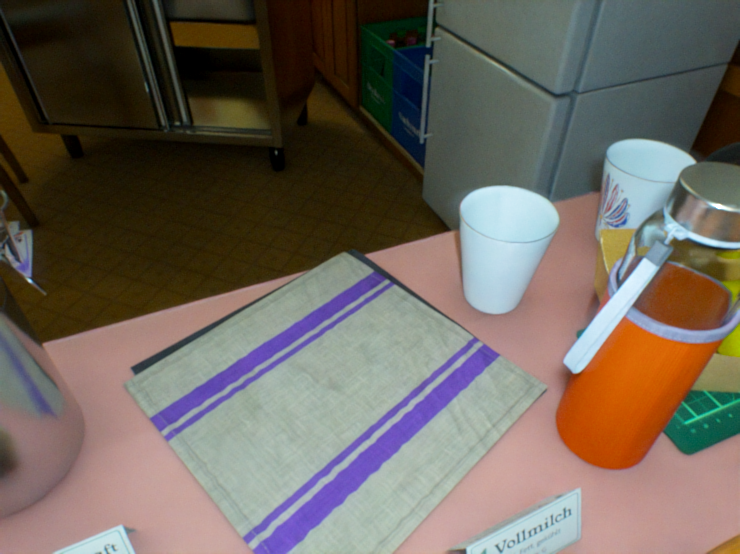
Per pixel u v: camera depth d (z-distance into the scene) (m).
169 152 2.247
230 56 2.357
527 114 1.247
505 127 1.339
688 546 0.348
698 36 1.203
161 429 0.410
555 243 0.585
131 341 0.481
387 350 0.467
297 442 0.402
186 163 2.180
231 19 1.773
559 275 0.545
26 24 1.775
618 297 0.290
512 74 1.266
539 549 0.337
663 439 0.406
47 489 0.364
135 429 0.413
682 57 1.224
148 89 1.885
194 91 2.245
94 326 1.509
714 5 1.164
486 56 1.349
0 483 0.333
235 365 0.457
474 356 0.464
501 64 1.306
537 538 0.332
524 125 1.268
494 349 0.473
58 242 1.794
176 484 0.380
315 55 2.640
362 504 0.367
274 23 1.732
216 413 0.420
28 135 2.362
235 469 0.386
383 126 2.152
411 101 2.032
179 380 0.445
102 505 0.369
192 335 0.484
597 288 0.516
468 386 0.440
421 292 0.527
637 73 1.199
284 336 0.481
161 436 0.408
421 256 0.569
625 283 0.288
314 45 2.619
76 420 0.385
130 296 1.600
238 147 2.278
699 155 1.475
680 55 1.218
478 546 0.312
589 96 1.184
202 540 0.352
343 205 1.954
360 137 2.343
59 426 0.361
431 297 0.522
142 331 0.490
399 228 1.849
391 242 1.791
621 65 1.165
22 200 1.784
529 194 0.480
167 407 0.425
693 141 1.440
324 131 2.386
